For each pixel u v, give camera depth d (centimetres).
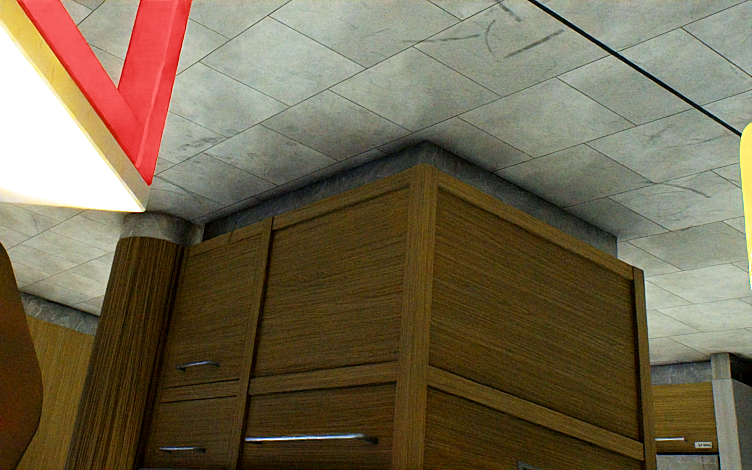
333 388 223.8
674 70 190.5
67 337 458.6
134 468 282.1
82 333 463.8
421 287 211.6
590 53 190.5
